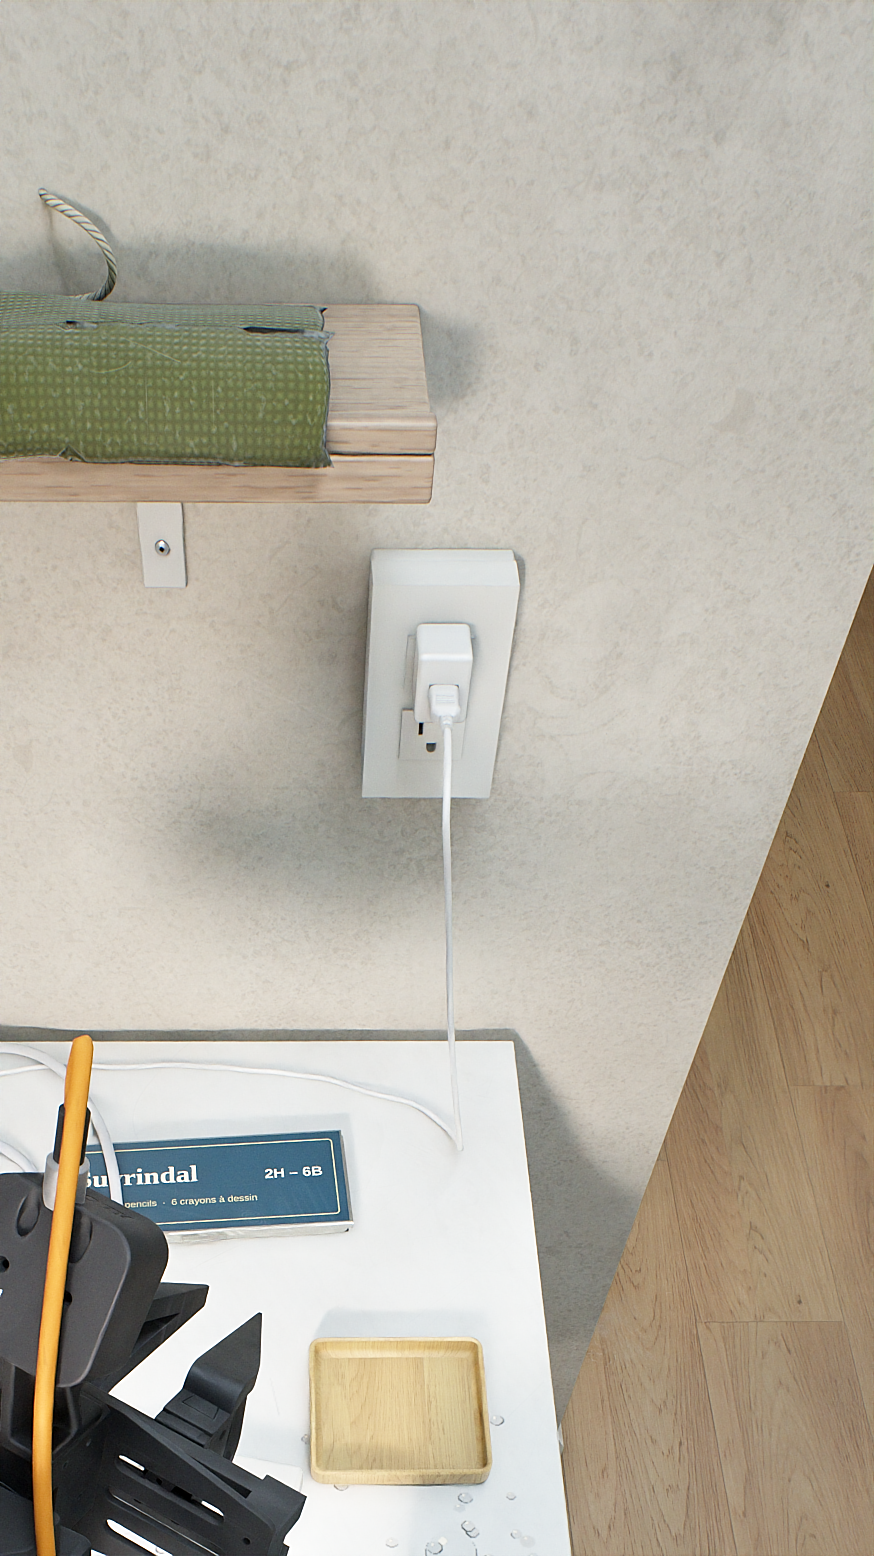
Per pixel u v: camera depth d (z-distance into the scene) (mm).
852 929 2061
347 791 795
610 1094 1025
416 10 506
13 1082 923
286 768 781
